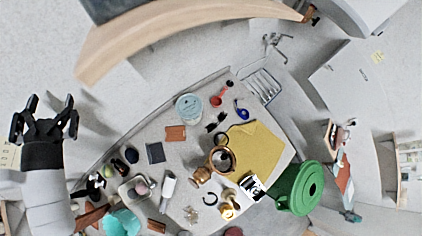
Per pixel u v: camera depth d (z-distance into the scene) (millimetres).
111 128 333
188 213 378
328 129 601
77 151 221
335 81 398
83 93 151
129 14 53
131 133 451
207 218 380
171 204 390
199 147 486
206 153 480
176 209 384
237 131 519
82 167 287
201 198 413
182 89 516
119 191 356
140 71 265
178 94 515
